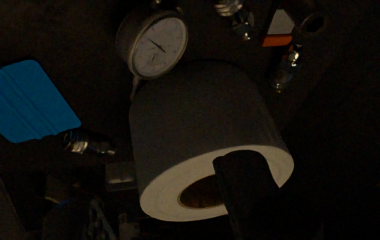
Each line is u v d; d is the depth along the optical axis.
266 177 0.072
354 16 0.307
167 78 0.300
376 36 1.816
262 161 0.076
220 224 3.985
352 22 0.313
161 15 0.221
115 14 0.250
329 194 3.971
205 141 0.250
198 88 0.284
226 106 0.272
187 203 0.323
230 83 0.294
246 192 0.068
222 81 0.292
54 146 0.367
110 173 0.810
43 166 0.394
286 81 0.325
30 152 0.366
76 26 0.251
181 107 0.275
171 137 0.264
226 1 0.233
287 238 0.055
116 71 0.297
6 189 0.749
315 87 2.085
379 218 5.835
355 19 0.311
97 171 0.796
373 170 3.630
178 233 1.183
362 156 3.215
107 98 0.323
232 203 0.067
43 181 0.740
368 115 2.550
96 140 0.354
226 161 0.078
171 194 0.286
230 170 0.075
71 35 0.256
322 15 0.236
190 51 0.297
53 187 0.750
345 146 2.928
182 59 0.303
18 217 0.873
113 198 0.938
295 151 2.784
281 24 0.285
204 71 0.297
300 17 0.240
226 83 0.292
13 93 0.284
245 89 0.299
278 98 0.388
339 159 3.143
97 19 0.250
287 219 0.058
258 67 0.335
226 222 3.973
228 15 0.244
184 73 0.297
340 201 4.331
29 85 0.281
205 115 0.265
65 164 0.402
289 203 0.061
